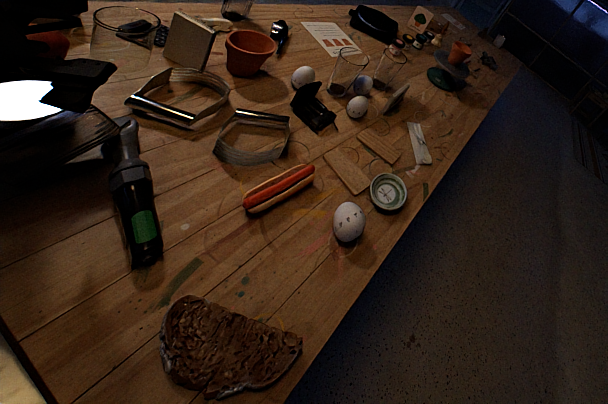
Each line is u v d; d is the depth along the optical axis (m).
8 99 0.385
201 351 0.340
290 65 0.822
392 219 0.627
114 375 0.303
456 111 1.164
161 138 0.497
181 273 0.387
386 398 0.911
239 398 0.336
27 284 0.316
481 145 2.406
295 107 0.695
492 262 1.548
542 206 2.220
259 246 0.458
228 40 0.644
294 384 0.368
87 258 0.352
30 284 0.317
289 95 0.734
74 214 0.374
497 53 2.266
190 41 0.605
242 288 0.409
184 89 0.589
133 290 0.353
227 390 0.327
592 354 1.457
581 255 2.025
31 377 0.291
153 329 0.339
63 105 0.307
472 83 1.491
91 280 0.342
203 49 0.611
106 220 0.386
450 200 1.725
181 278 0.384
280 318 0.407
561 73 5.477
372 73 1.031
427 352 1.068
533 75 5.338
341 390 0.870
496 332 1.269
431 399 0.971
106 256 0.362
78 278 0.337
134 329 0.332
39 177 0.382
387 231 0.599
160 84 0.562
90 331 0.315
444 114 1.092
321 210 0.556
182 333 0.342
